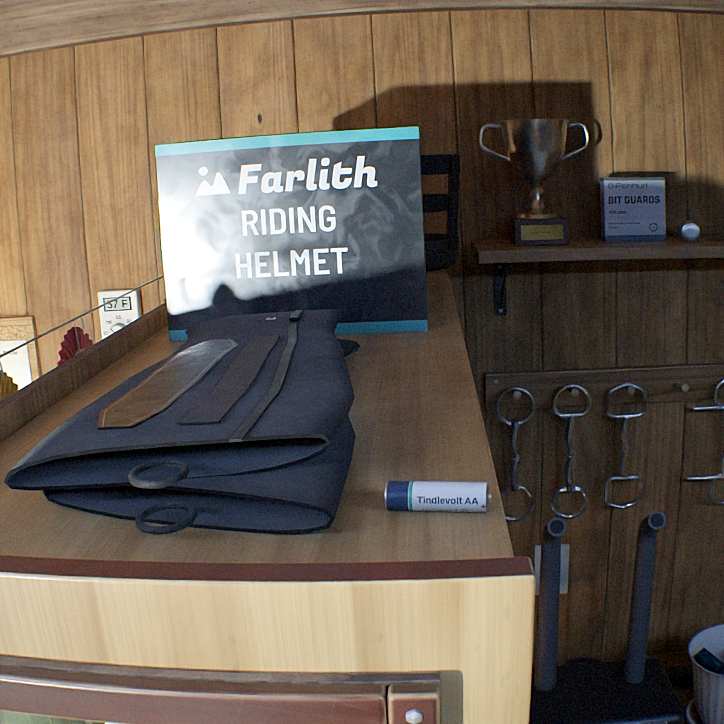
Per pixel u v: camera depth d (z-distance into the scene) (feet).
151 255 5.293
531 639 1.016
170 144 2.734
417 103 4.992
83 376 2.379
